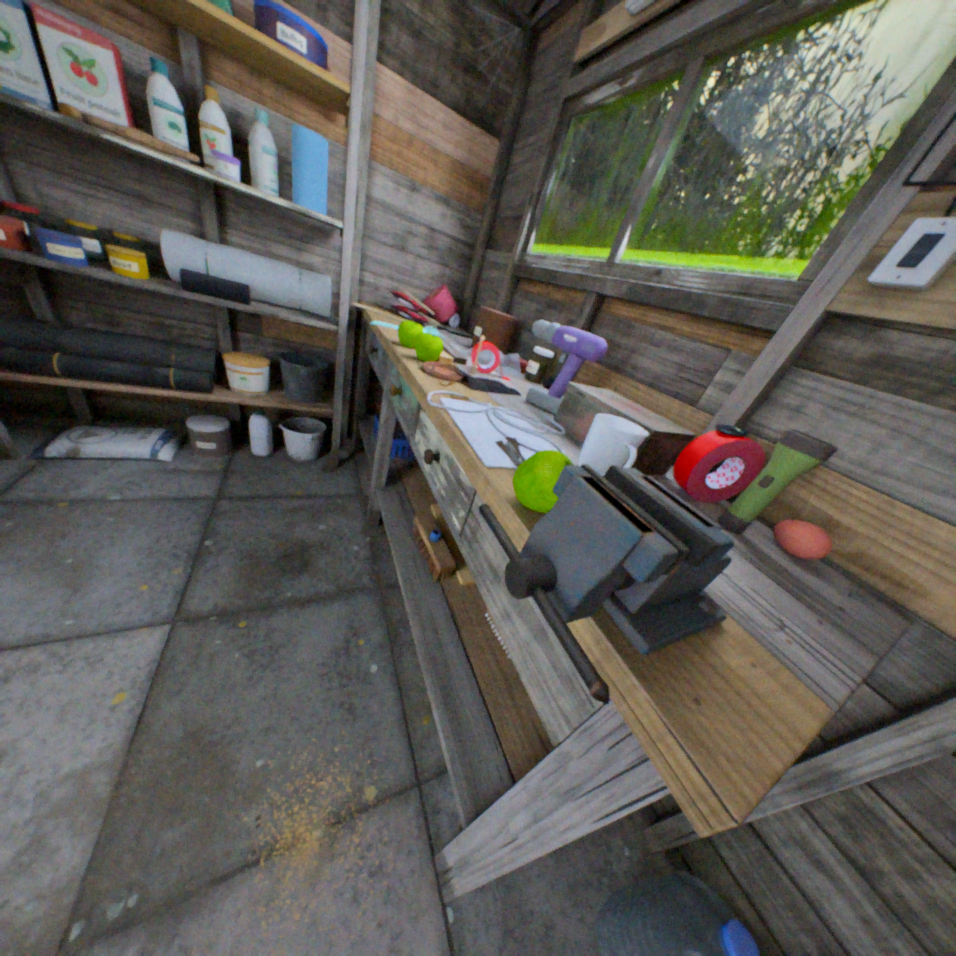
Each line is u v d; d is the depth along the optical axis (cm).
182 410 159.2
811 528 49.7
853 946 54.1
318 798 71.6
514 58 132.4
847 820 54.6
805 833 59.0
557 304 118.1
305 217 135.7
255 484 148.4
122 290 127.6
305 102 118.0
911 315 46.2
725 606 35.3
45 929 51.0
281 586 110.7
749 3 63.8
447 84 129.5
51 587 90.4
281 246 138.1
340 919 59.7
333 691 89.4
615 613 28.0
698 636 30.1
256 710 81.2
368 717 86.8
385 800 74.6
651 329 85.7
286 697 85.2
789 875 61.3
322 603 109.9
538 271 121.1
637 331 89.4
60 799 61.6
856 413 53.8
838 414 55.6
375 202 142.3
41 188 106.8
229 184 102.4
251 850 63.2
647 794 26.2
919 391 48.5
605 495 22.1
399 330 94.9
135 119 106.1
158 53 101.1
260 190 106.0
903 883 49.5
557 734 35.6
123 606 91.7
